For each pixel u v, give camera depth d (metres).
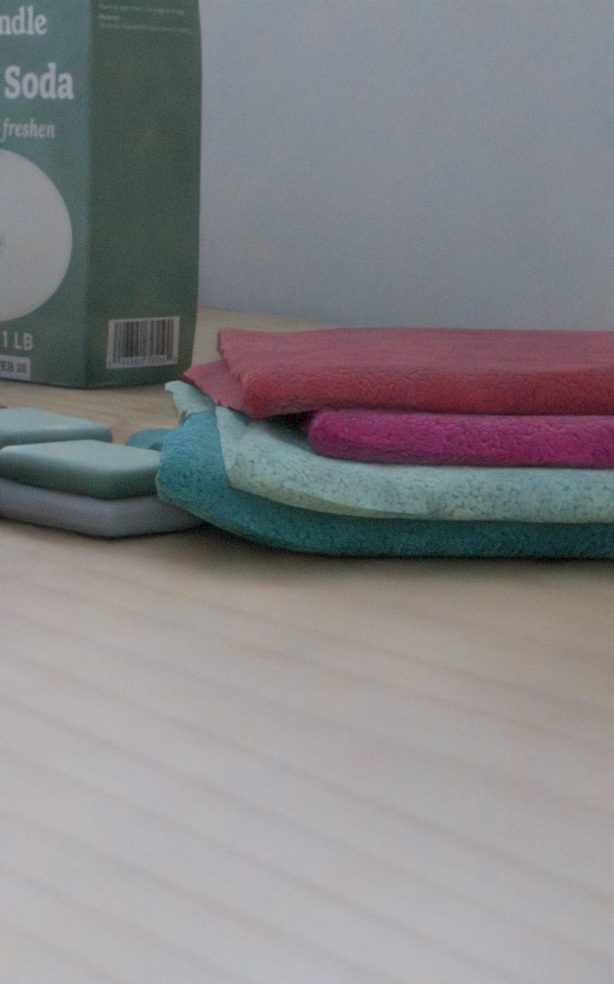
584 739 0.310
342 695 0.331
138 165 0.704
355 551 0.434
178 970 0.222
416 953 0.228
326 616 0.385
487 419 0.439
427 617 0.386
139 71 0.700
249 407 0.440
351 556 0.437
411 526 0.435
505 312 0.893
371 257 0.961
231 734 0.308
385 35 0.944
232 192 1.042
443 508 0.425
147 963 0.223
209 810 0.274
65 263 0.700
